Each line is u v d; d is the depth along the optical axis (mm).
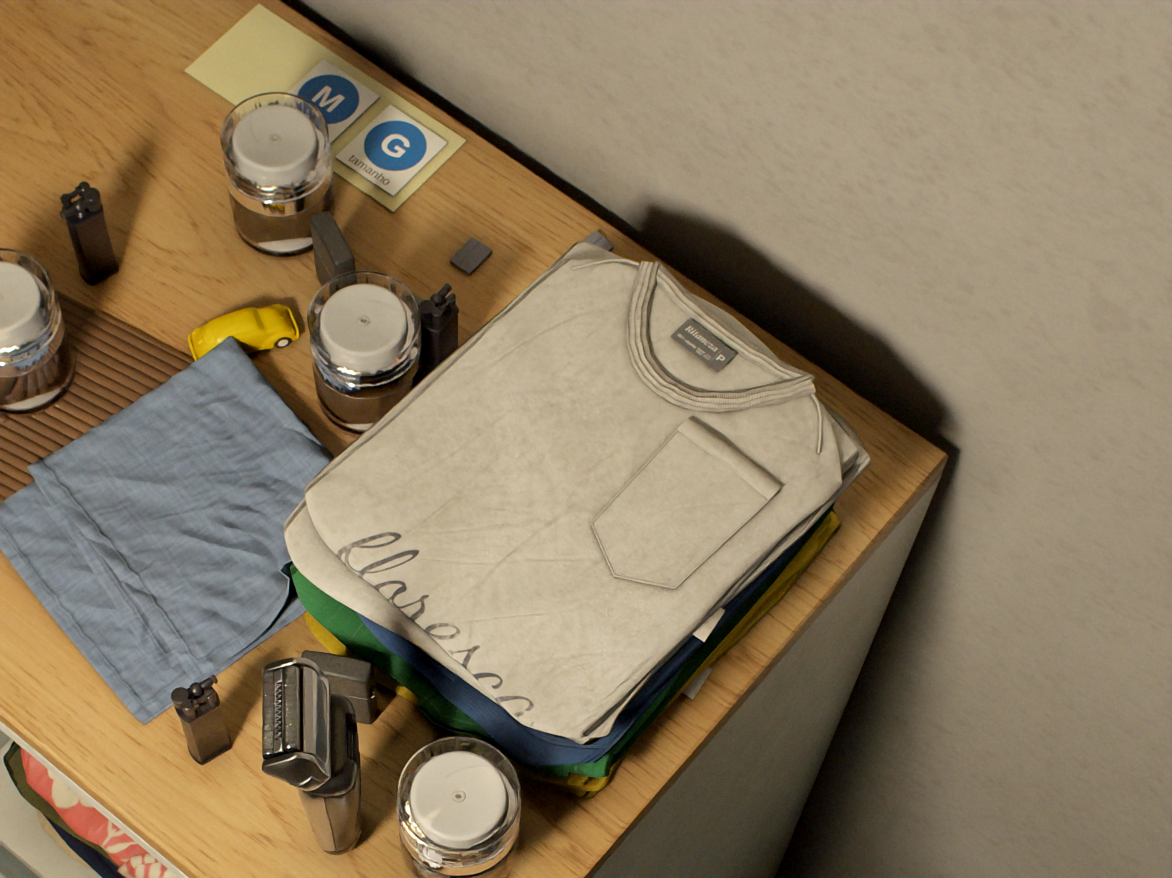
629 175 1209
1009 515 1206
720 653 1118
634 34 1107
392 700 1108
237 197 1177
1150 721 1268
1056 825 1450
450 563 1039
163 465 1154
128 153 1248
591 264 1108
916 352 1149
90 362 1185
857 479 1166
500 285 1214
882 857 1693
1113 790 1361
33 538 1136
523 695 1018
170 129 1255
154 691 1105
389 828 1079
